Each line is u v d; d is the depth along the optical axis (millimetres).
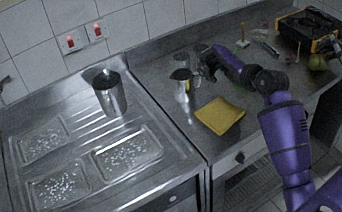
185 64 1192
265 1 1528
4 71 1030
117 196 884
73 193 908
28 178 970
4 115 1122
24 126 1162
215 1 1380
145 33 1294
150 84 1251
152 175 931
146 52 1340
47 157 1034
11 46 989
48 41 1069
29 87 1139
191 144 1002
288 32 1350
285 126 734
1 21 907
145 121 1110
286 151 729
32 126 1164
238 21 1518
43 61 1108
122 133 1048
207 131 1031
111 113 1060
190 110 1114
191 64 1318
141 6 1197
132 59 1323
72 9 1044
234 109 1075
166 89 1216
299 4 1658
